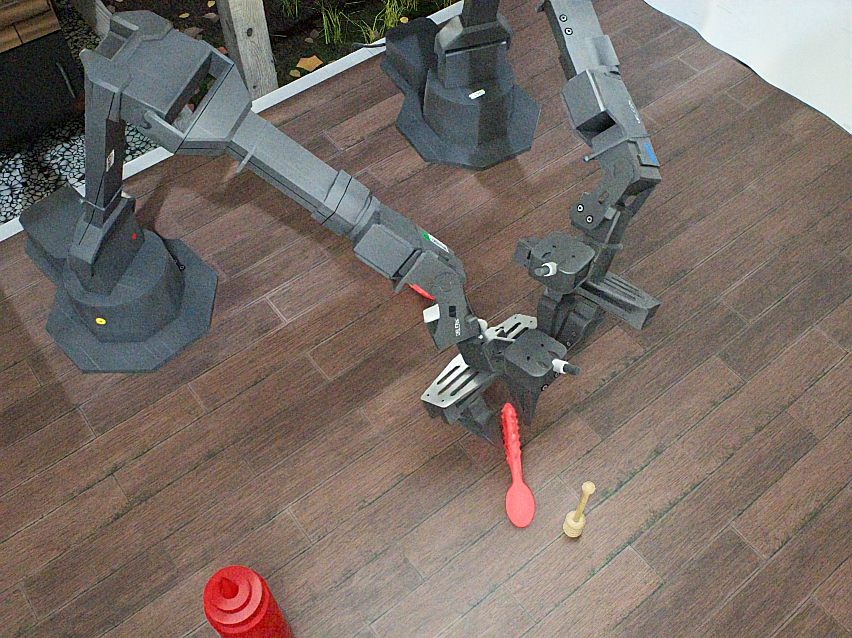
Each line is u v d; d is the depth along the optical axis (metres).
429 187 1.166
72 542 0.874
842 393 0.973
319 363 1.001
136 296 0.957
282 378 0.989
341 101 1.271
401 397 0.974
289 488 0.909
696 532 0.877
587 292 0.813
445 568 0.857
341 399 0.972
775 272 1.077
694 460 0.925
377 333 1.025
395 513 0.892
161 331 1.017
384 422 0.955
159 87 0.681
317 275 1.078
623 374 0.990
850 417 0.955
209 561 0.863
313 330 1.029
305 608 0.835
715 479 0.912
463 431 0.948
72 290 0.963
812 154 1.201
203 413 0.963
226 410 0.965
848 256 1.092
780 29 1.228
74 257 0.895
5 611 0.833
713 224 1.125
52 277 1.067
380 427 0.951
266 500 0.901
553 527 0.882
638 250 1.099
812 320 1.033
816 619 0.824
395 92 1.282
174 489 0.909
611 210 0.767
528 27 1.374
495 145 1.200
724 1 1.283
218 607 0.661
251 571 0.686
